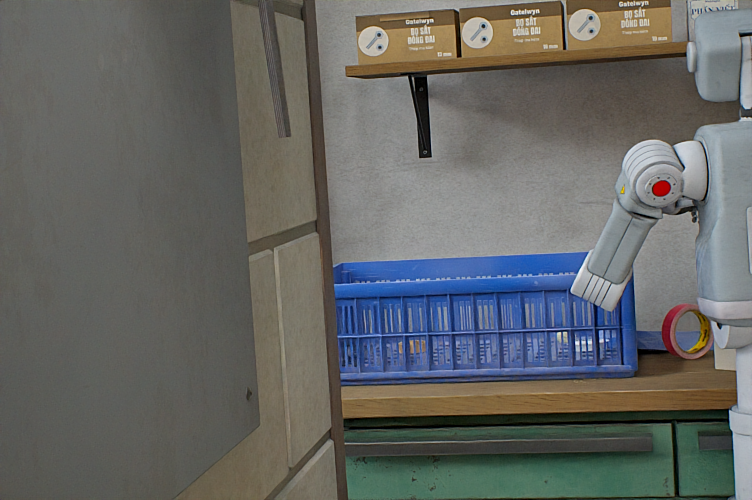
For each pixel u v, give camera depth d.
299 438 1.222
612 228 2.211
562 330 2.524
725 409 2.411
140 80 0.808
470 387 2.514
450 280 2.543
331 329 1.360
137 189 0.794
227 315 0.957
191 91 0.902
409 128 3.104
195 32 0.916
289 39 1.259
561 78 3.037
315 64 1.347
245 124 1.100
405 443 2.467
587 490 2.453
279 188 1.197
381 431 2.508
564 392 2.418
